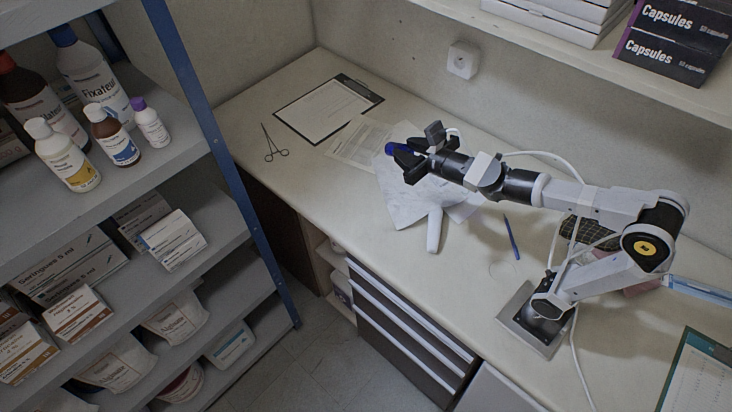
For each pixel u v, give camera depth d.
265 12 1.397
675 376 0.853
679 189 0.997
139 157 0.891
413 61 1.341
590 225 1.065
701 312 0.937
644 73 0.627
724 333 0.907
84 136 0.901
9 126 0.910
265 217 1.638
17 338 0.968
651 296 0.964
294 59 1.604
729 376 0.849
